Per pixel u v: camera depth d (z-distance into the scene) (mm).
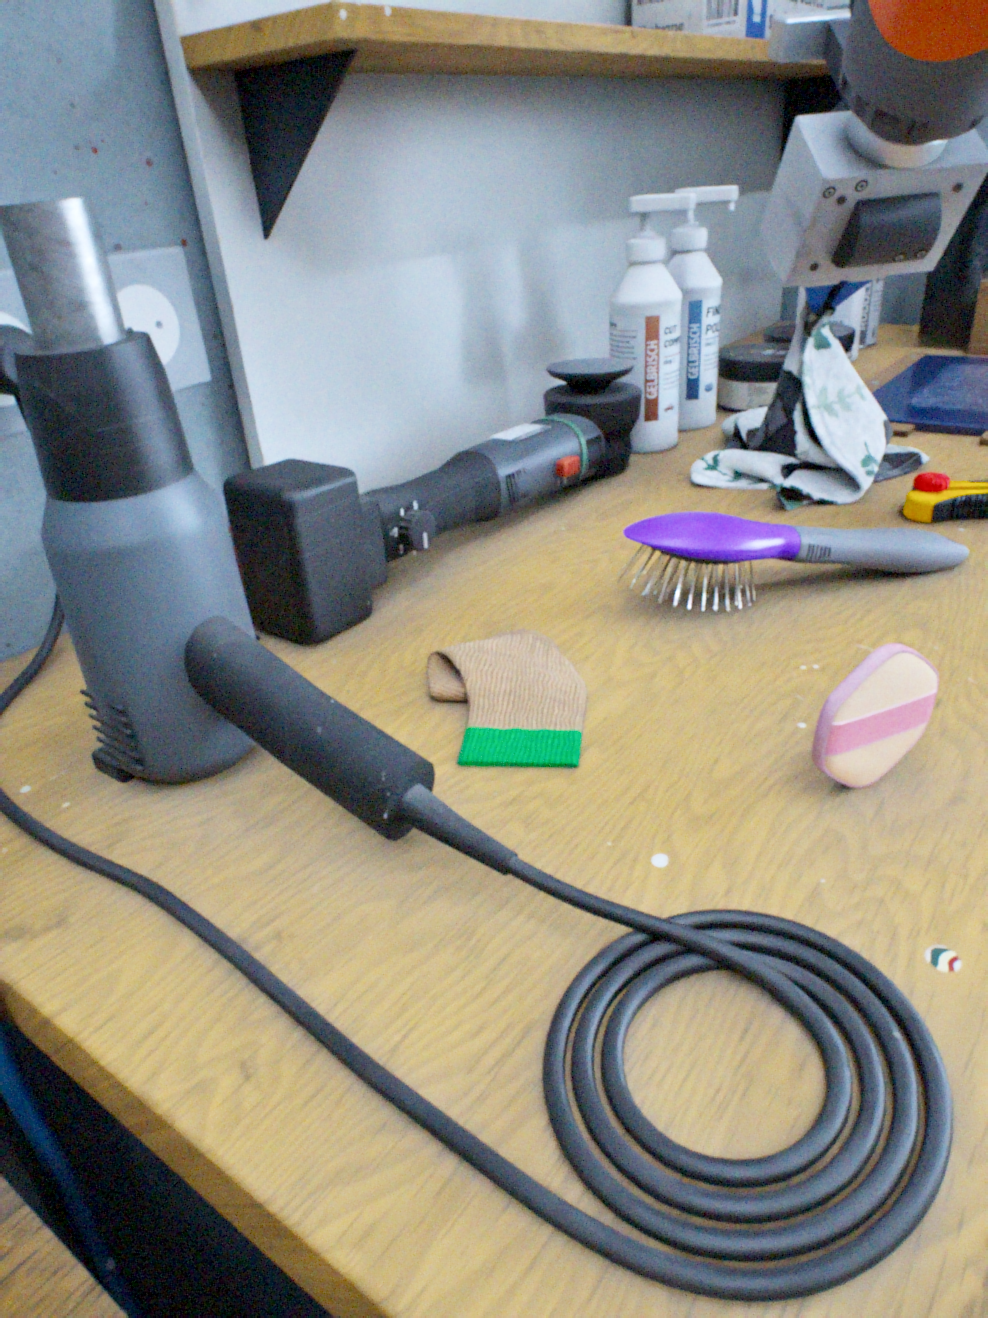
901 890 346
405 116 712
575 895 331
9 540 575
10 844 412
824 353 733
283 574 537
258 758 458
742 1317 225
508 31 589
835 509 697
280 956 340
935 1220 241
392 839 372
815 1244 233
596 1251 237
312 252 672
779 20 629
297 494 513
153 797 435
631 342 810
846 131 592
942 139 547
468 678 479
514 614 579
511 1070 290
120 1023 319
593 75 868
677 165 1057
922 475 667
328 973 331
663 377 824
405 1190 259
